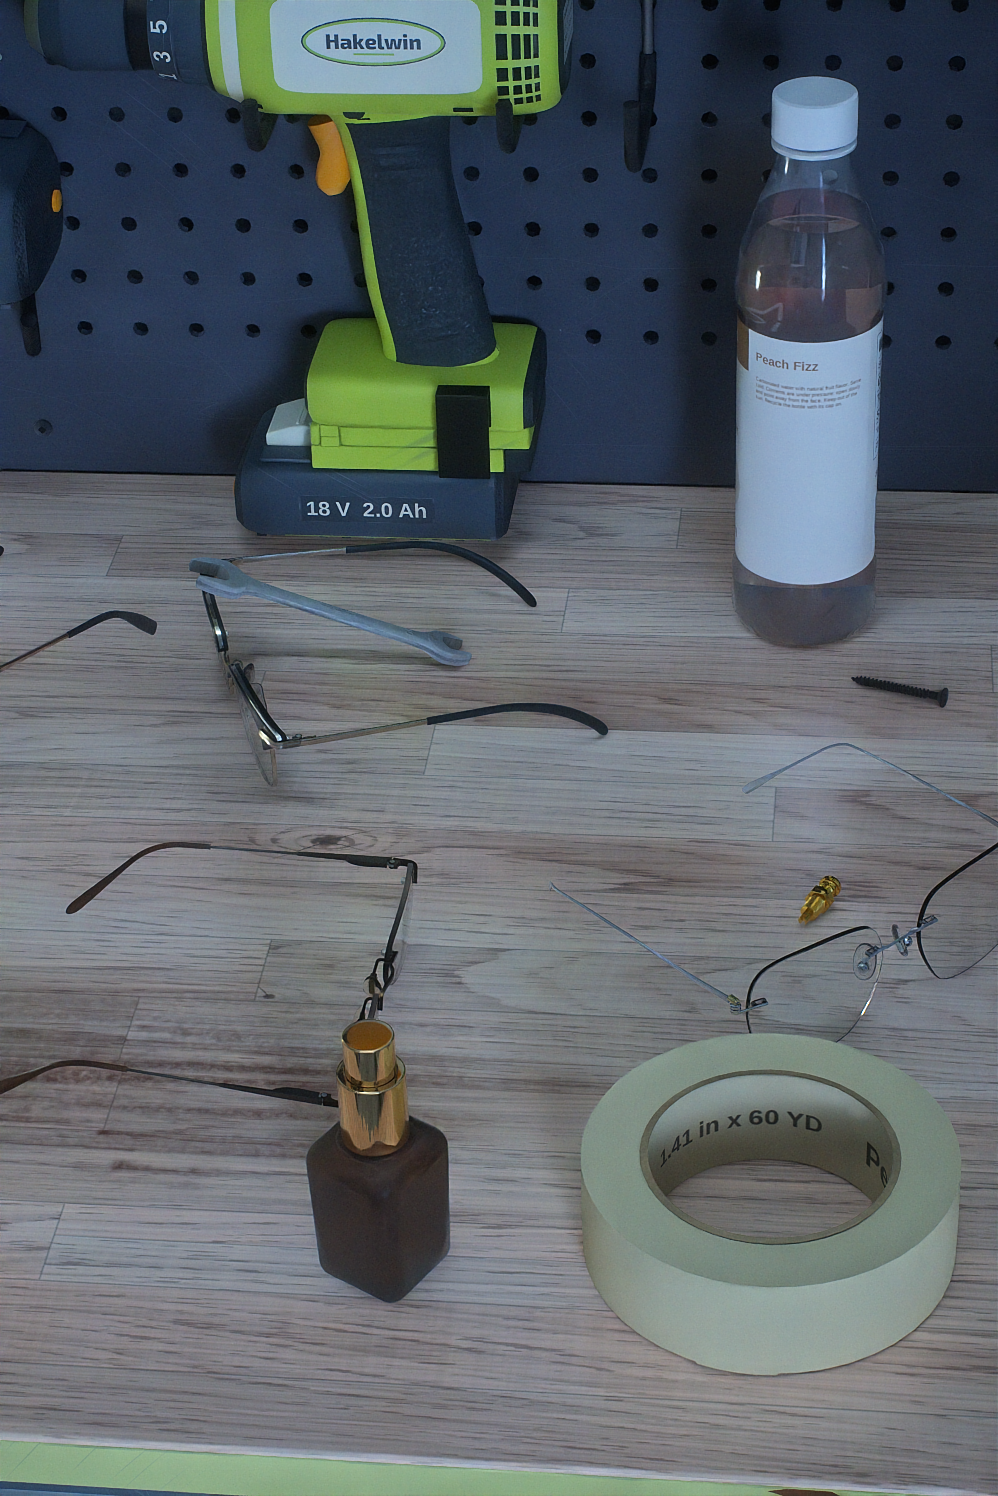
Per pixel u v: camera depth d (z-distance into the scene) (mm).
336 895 1133
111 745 1222
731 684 1242
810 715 1221
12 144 1288
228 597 1231
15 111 1316
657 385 1355
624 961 1094
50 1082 1049
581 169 1302
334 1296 958
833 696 1232
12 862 1158
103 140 1319
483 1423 911
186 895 1136
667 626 1281
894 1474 889
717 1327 915
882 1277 911
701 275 1323
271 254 1341
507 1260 969
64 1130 1029
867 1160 978
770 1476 890
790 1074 982
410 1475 903
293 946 1108
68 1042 1067
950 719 1215
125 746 1221
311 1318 950
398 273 1276
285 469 1314
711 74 1272
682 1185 995
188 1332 947
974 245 1301
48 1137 1026
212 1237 982
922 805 1167
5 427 1405
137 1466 914
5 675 1268
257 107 1211
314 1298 958
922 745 1201
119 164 1371
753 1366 921
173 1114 1033
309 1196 997
